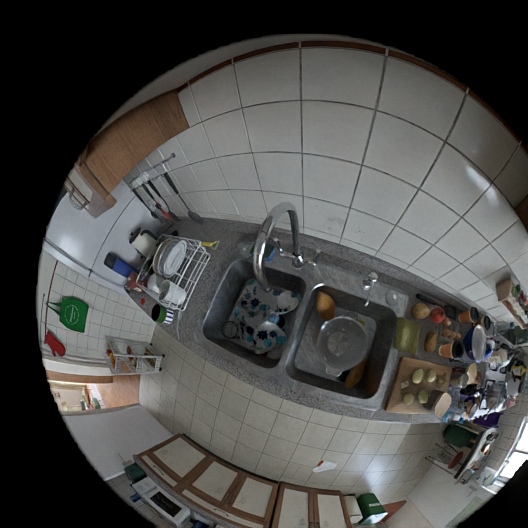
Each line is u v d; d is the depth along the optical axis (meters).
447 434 0.912
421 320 0.556
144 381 1.197
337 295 0.642
